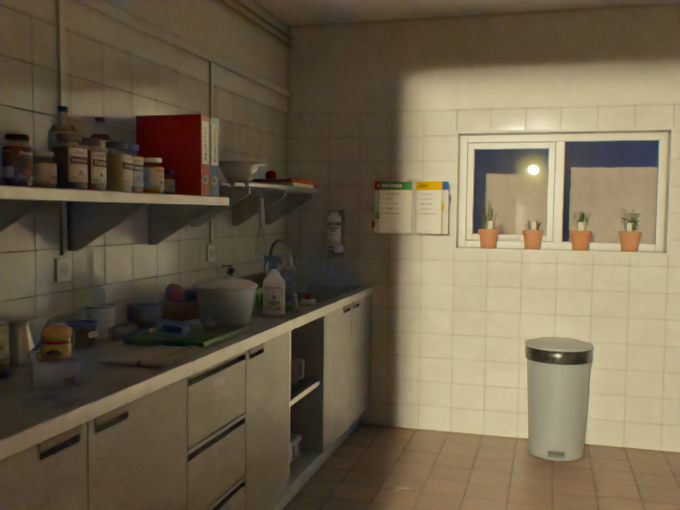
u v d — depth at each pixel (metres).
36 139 2.506
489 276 4.592
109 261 2.941
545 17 4.419
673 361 4.342
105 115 2.888
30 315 2.501
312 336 3.788
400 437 4.586
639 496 3.673
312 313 3.498
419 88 4.639
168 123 2.969
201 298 3.076
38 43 2.504
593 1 4.211
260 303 3.572
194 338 2.593
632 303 4.382
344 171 4.797
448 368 4.692
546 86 4.439
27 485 1.629
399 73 4.666
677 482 3.878
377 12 4.484
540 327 4.529
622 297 4.395
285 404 3.235
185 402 2.332
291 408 3.841
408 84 4.655
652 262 4.341
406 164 4.688
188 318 3.178
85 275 2.791
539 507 3.518
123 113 3.009
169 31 3.350
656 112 4.289
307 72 4.824
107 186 2.457
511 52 4.481
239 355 2.733
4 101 2.356
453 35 4.566
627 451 4.369
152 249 3.258
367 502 3.554
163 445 2.205
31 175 2.030
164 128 2.974
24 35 2.437
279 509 3.414
